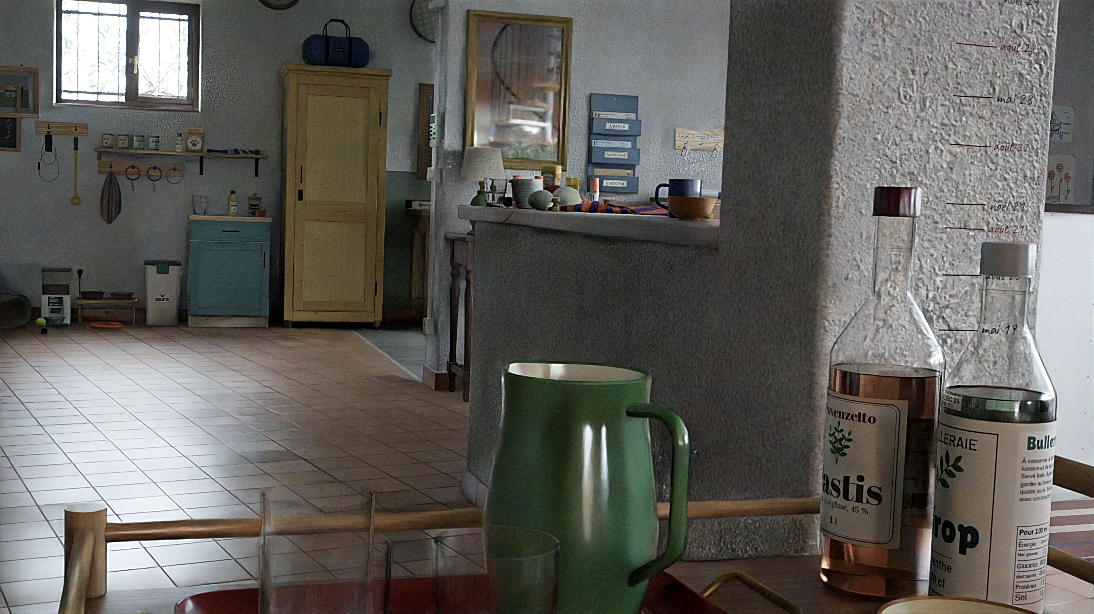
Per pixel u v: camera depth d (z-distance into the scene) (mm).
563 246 3411
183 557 3557
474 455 4316
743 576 861
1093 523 4341
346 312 9541
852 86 1957
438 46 6729
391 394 6545
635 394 792
